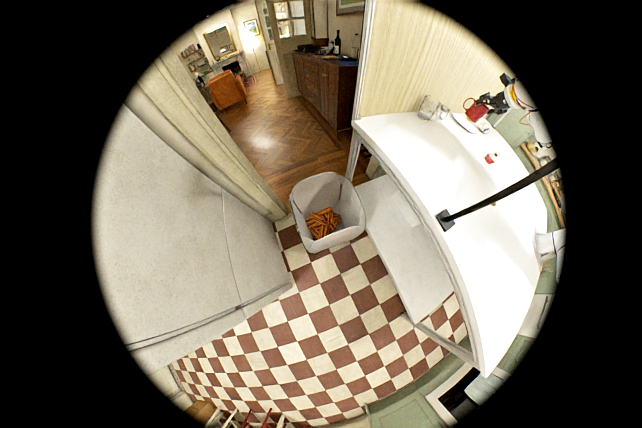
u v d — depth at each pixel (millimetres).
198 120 250
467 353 266
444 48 182
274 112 1823
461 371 427
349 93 931
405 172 378
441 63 253
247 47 2192
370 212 939
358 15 416
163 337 99
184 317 165
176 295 173
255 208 867
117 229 78
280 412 546
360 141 518
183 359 631
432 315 866
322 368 757
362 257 1058
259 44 2276
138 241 123
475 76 281
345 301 947
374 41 193
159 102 124
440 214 318
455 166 398
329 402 620
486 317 215
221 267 364
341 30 673
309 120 1683
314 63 894
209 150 357
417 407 365
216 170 460
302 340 843
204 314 220
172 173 252
